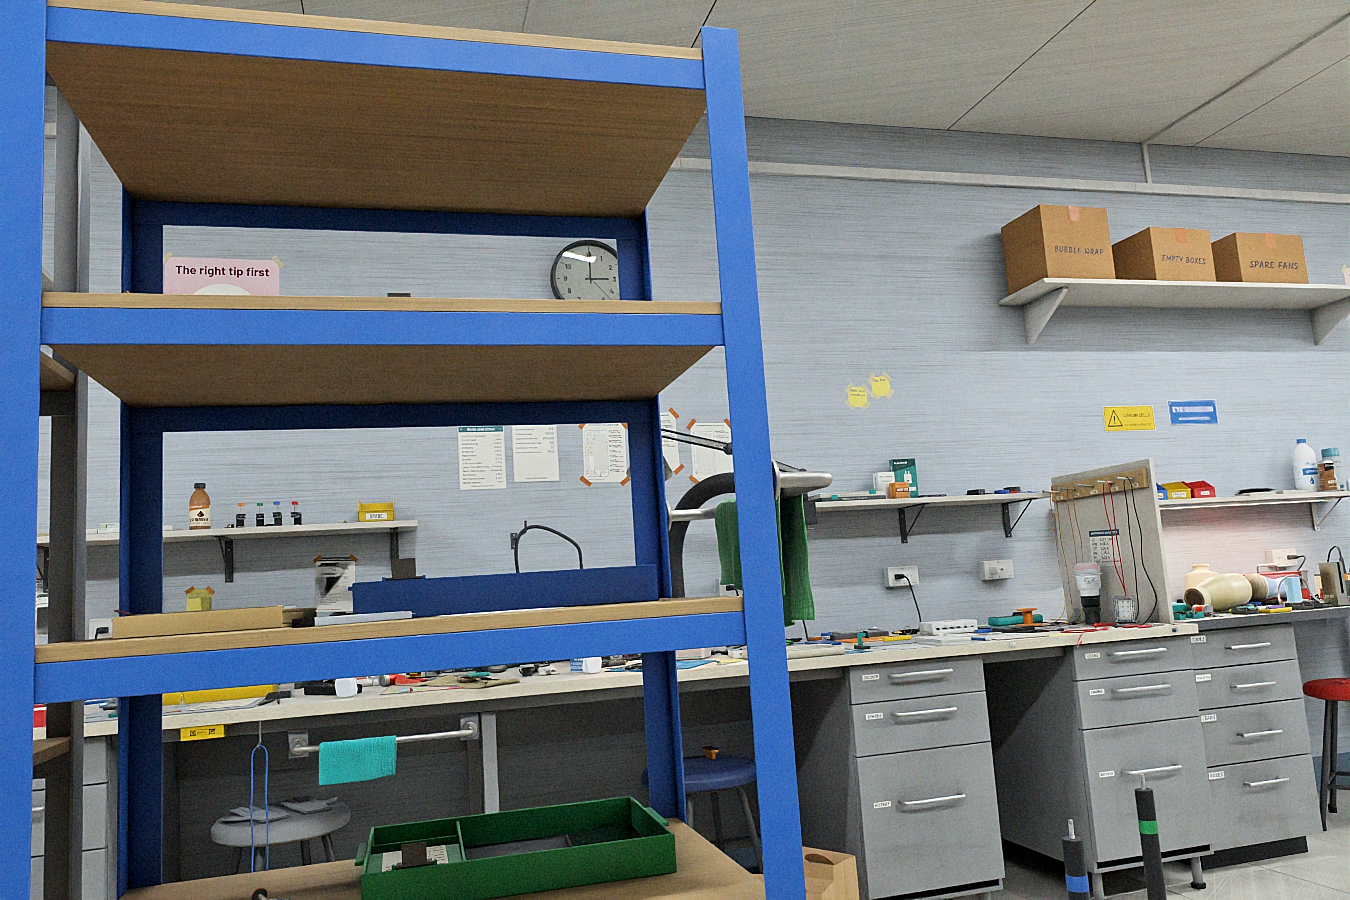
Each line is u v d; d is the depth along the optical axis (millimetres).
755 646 839
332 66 879
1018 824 3202
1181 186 4263
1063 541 3570
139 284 1121
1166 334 4160
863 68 3484
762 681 837
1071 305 4033
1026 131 4078
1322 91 3896
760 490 861
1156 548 3132
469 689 2430
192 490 3085
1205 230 3923
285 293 3244
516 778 3215
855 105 3754
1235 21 3338
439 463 3296
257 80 894
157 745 1059
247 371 970
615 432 3469
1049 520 3880
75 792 1013
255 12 810
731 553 1136
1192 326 4201
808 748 3009
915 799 2721
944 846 2723
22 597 703
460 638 780
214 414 1118
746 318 881
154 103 922
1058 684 2987
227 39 800
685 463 3521
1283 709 3234
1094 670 2927
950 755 2767
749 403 870
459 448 3317
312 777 3057
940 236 3937
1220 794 3125
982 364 3903
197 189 1112
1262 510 4159
